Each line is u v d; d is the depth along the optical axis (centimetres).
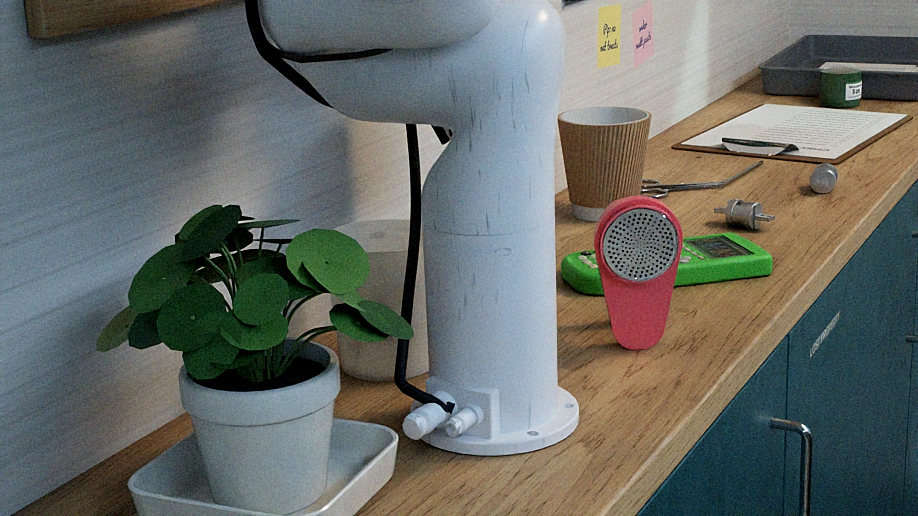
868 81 210.6
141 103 100.0
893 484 186.6
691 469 105.7
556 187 167.1
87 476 97.6
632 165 151.6
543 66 91.8
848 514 161.5
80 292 96.6
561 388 106.4
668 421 102.4
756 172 172.1
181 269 86.9
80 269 96.4
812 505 144.2
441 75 92.3
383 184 131.2
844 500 158.6
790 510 135.8
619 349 116.6
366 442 96.8
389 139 131.3
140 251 101.7
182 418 106.6
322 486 91.4
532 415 99.4
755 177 169.7
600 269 114.3
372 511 90.8
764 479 125.6
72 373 96.8
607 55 176.2
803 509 126.1
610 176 151.2
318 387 87.4
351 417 105.4
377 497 92.6
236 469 87.9
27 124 90.6
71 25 90.6
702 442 107.5
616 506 91.3
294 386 86.4
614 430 101.2
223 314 82.0
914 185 176.9
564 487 92.9
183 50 103.5
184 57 103.7
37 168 91.8
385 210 132.0
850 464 159.5
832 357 145.2
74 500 94.1
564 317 124.7
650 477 96.8
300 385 86.5
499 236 94.7
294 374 90.4
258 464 87.6
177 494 93.2
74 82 93.9
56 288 94.5
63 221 94.4
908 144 182.9
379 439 96.3
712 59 214.4
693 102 208.6
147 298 86.5
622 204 112.7
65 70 93.1
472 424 97.7
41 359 94.0
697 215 154.7
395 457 94.4
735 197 161.3
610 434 100.6
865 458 167.2
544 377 99.5
